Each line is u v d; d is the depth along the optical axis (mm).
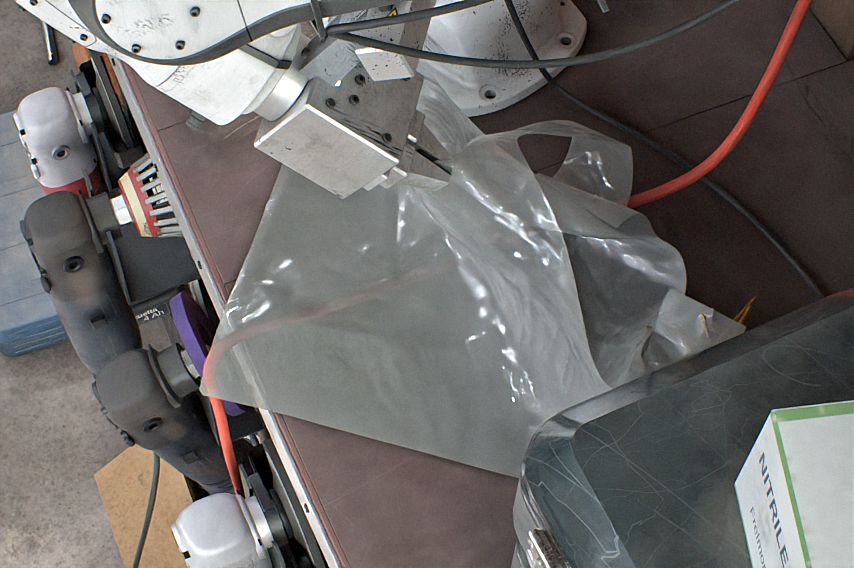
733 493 639
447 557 977
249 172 1119
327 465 1006
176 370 1256
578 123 1149
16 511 1969
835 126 1157
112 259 1357
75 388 2061
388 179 922
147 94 1152
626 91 1166
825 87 1175
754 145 1145
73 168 1479
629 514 633
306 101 864
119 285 1383
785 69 1183
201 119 891
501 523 989
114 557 1943
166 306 1722
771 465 583
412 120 931
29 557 1938
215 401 1107
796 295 1080
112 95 1419
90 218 1294
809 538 552
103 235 1307
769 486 588
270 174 1118
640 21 1201
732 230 1106
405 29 791
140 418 1253
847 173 1135
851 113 1163
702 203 1117
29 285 2045
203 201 1105
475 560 976
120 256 1390
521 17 1125
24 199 2115
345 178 914
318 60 859
